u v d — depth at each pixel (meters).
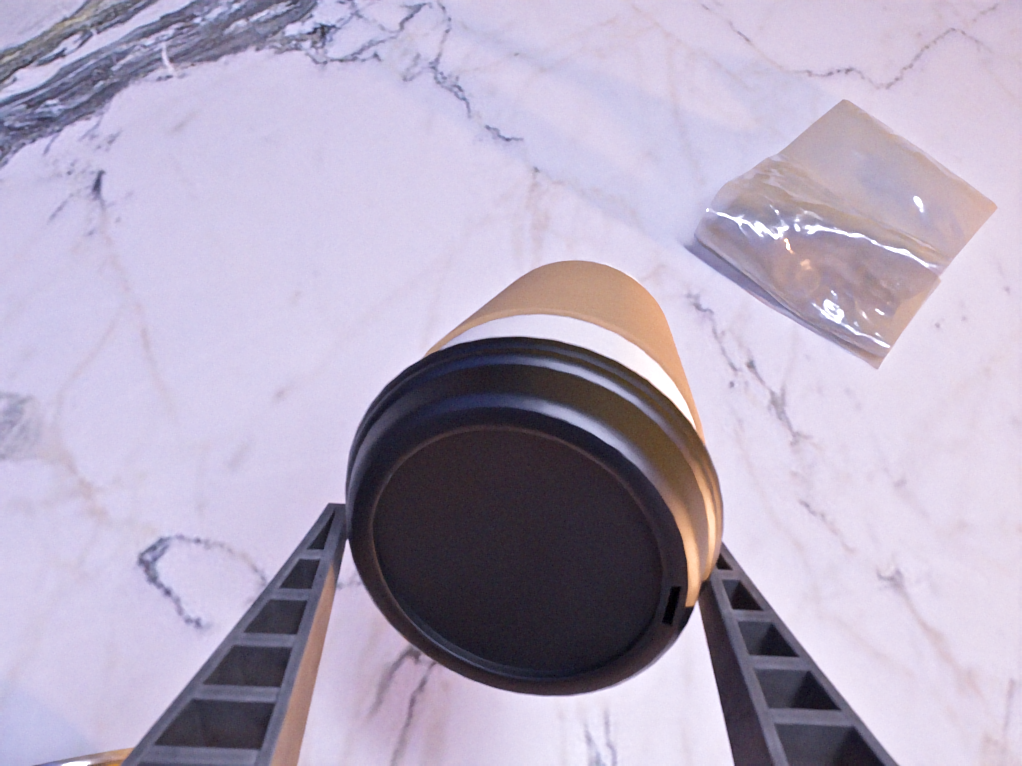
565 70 0.484
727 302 0.416
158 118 0.427
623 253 0.423
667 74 0.493
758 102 0.492
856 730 0.109
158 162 0.413
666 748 0.310
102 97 0.429
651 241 0.429
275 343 0.372
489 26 0.494
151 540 0.323
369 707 0.304
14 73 0.430
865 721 0.324
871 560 0.357
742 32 0.522
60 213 0.391
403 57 0.472
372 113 0.448
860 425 0.390
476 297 0.398
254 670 0.118
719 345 0.402
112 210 0.396
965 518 0.373
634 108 0.476
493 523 0.124
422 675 0.311
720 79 0.497
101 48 0.446
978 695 0.334
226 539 0.327
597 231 0.428
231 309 0.378
